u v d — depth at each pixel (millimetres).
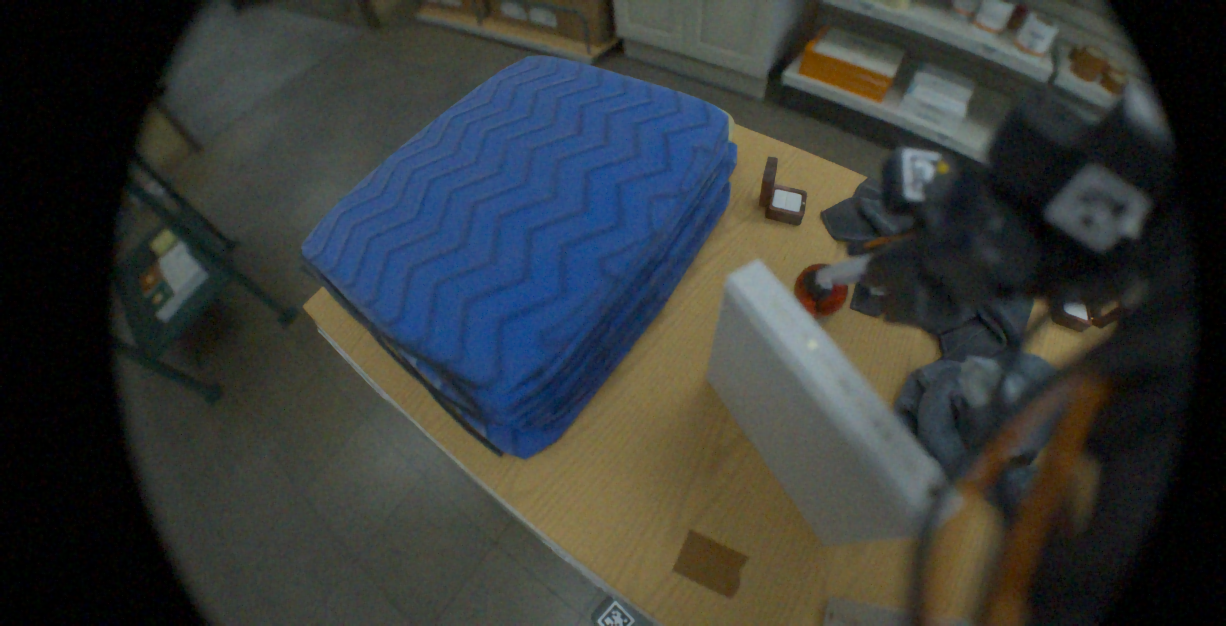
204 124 2342
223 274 1222
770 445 449
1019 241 201
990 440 148
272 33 3064
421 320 421
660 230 489
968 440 151
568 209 486
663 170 523
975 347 535
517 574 1041
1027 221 201
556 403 483
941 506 139
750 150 775
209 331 1459
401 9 2861
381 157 1948
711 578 429
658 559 441
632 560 441
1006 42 1342
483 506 1132
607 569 437
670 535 454
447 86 2252
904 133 1755
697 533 454
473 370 399
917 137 1731
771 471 485
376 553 1062
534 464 498
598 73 633
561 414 500
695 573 432
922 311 269
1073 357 143
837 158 1819
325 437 1235
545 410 462
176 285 1153
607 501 474
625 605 871
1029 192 184
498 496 483
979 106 1720
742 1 1666
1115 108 143
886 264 297
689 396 537
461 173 524
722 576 430
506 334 414
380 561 1051
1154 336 110
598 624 852
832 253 646
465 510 1126
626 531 457
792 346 323
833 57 1681
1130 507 86
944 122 1593
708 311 599
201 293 1185
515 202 492
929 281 267
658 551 446
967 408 412
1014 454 358
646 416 525
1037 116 165
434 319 421
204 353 1406
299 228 1727
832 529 398
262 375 1352
